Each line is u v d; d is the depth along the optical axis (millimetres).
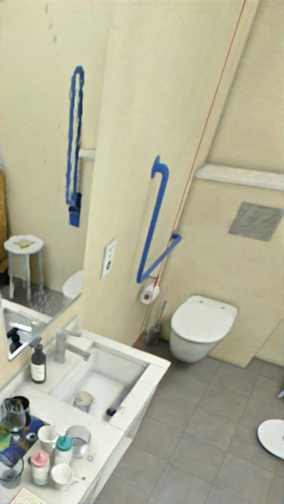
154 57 921
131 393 1150
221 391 2270
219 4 1088
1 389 1108
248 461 1926
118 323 1949
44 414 1109
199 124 1473
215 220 1862
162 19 867
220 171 1751
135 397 1138
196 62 1153
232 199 1751
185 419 2135
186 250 2064
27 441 1044
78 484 944
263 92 1535
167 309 2428
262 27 1409
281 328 2214
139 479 1886
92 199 1012
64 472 925
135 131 1031
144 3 778
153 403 2231
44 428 985
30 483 953
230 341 2317
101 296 1489
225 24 1200
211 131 1664
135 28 794
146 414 2175
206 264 2053
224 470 1897
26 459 1003
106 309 1638
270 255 1827
